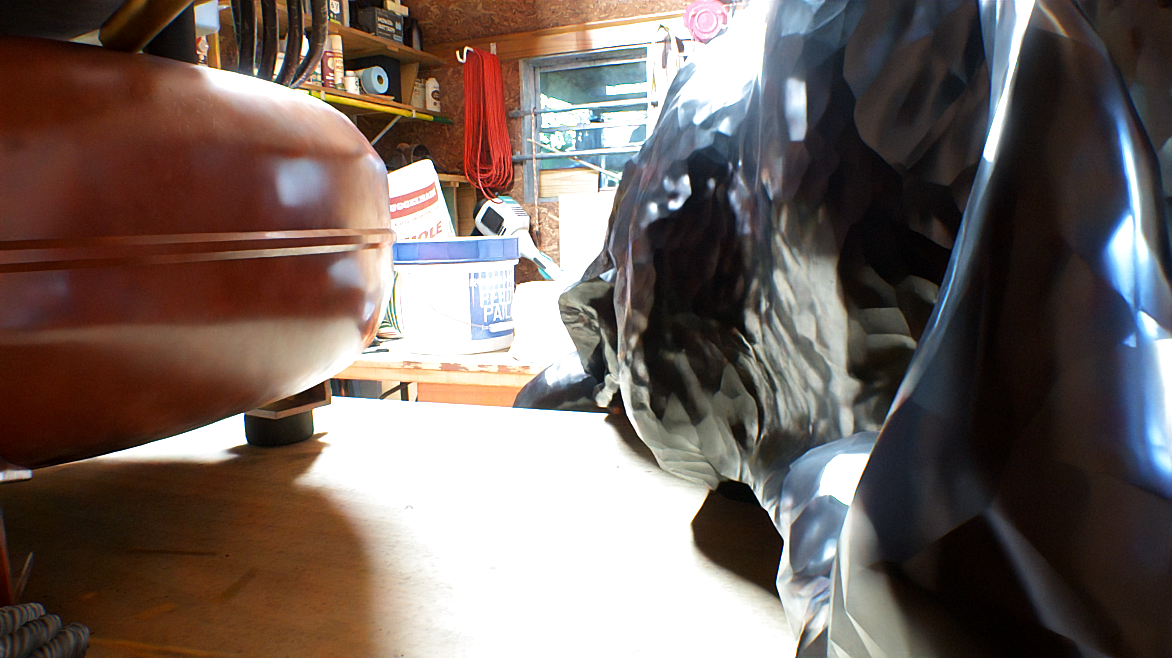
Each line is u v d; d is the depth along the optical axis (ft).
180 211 0.904
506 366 5.645
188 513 1.350
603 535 1.204
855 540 0.205
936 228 0.584
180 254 0.897
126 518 1.331
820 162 0.674
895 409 0.202
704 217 1.011
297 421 1.790
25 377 0.812
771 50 0.764
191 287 0.919
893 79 0.593
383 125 12.370
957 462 0.179
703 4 10.016
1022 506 0.166
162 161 0.884
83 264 0.824
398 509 1.346
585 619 0.946
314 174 1.087
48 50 0.863
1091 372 0.179
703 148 1.020
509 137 12.090
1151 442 0.175
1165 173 0.475
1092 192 0.192
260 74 1.618
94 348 0.848
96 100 0.849
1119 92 0.207
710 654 0.857
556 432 1.821
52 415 0.850
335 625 0.947
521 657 0.865
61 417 0.857
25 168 0.785
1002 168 0.195
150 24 0.960
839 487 0.429
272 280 1.017
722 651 0.862
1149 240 0.201
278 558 1.151
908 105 0.588
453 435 1.824
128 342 0.872
